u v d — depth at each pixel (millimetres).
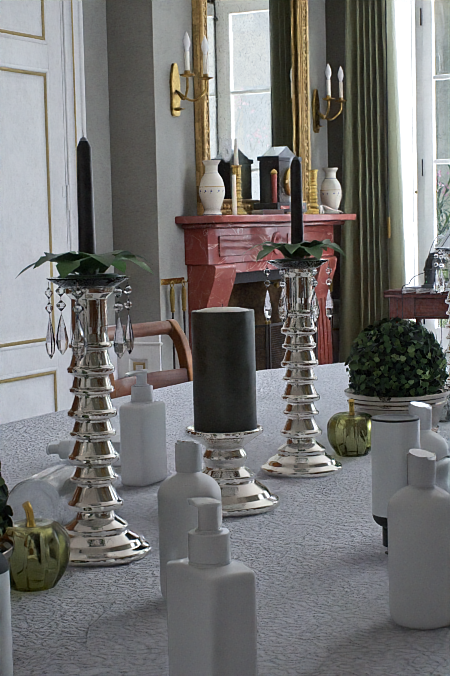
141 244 6257
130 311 6317
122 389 3124
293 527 1696
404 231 7807
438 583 1249
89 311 1535
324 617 1306
